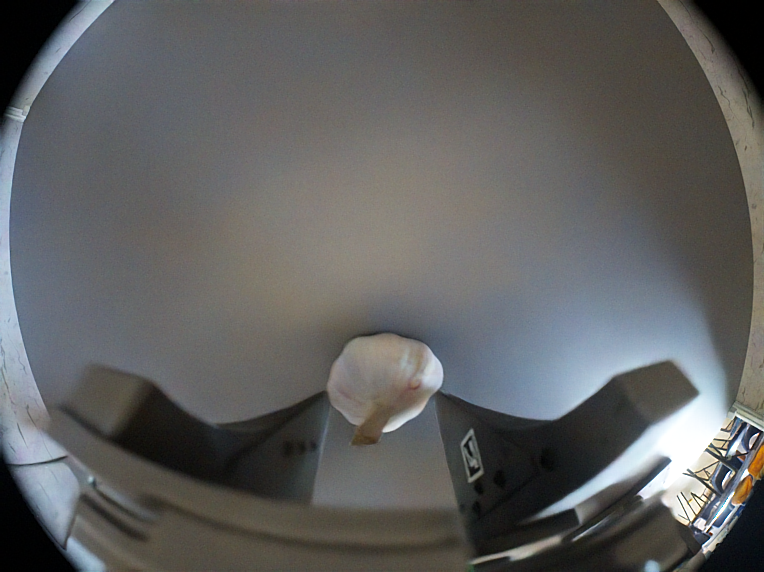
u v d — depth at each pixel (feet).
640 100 0.444
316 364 0.531
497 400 0.541
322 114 0.472
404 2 0.429
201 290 0.514
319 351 0.528
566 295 0.514
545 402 0.544
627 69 0.430
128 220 0.493
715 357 0.545
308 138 0.478
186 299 0.517
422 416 0.545
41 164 0.446
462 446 0.284
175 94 0.454
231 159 0.481
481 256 0.505
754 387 0.443
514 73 0.454
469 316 0.519
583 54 0.434
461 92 0.464
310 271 0.509
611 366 0.535
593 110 0.459
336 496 0.578
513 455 0.169
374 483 0.570
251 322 0.522
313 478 0.309
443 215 0.497
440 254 0.505
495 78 0.458
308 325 0.522
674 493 3.648
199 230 0.499
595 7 0.394
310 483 0.294
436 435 0.551
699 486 3.854
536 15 0.422
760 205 0.365
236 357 0.532
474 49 0.448
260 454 0.179
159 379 0.544
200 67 0.446
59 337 0.541
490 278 0.510
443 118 0.473
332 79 0.461
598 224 0.494
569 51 0.436
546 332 0.523
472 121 0.473
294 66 0.455
